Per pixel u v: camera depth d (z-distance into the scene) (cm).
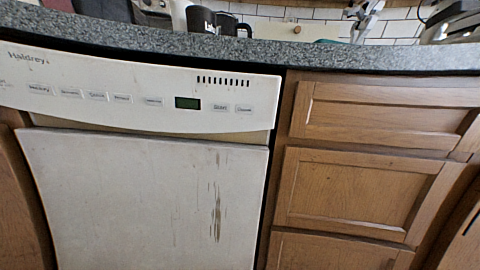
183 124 34.3
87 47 35.3
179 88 32.0
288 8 80.6
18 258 48.8
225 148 37.0
